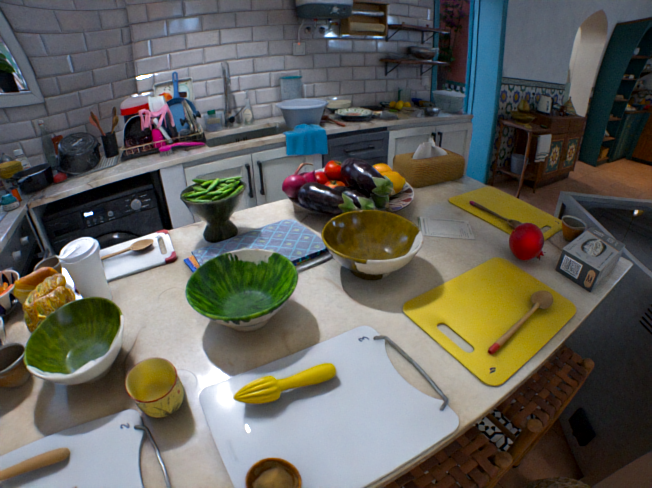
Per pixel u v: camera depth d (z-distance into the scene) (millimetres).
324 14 1747
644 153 4850
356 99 2396
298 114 1787
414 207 1029
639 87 4667
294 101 1960
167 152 1554
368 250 798
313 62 2112
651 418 834
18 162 1367
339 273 764
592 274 658
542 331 584
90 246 597
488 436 1316
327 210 876
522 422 707
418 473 631
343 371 535
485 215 978
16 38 1309
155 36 1558
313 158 1889
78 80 1521
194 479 379
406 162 1142
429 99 2716
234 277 683
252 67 1935
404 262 674
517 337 578
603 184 3917
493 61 2953
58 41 1388
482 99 3255
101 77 1583
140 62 1588
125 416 442
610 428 971
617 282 702
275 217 986
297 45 1977
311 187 890
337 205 857
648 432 818
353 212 812
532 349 550
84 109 1613
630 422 897
